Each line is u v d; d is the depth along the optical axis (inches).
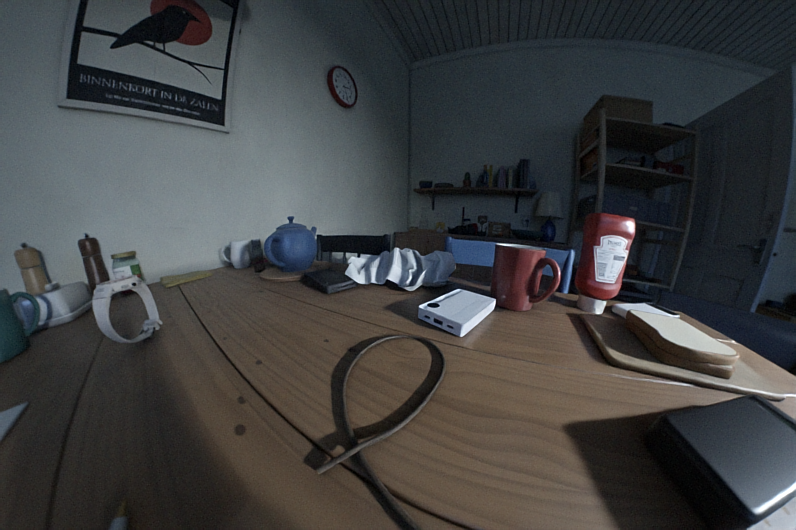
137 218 12.46
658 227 29.70
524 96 48.29
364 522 2.05
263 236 29.10
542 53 38.94
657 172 25.70
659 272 39.35
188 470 2.08
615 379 4.34
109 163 8.47
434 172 73.18
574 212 51.69
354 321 9.19
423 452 3.35
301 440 3.43
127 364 3.96
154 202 13.81
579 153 45.06
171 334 6.41
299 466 2.86
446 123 64.52
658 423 2.08
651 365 4.09
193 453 2.43
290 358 6.21
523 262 9.15
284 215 32.11
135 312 7.82
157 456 2.02
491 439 3.49
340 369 5.90
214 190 20.26
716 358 2.52
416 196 79.76
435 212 78.04
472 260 20.47
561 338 7.18
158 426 2.61
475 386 5.16
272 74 21.46
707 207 20.39
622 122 27.13
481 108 56.76
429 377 5.64
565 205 54.08
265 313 9.55
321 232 41.42
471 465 2.98
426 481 2.76
